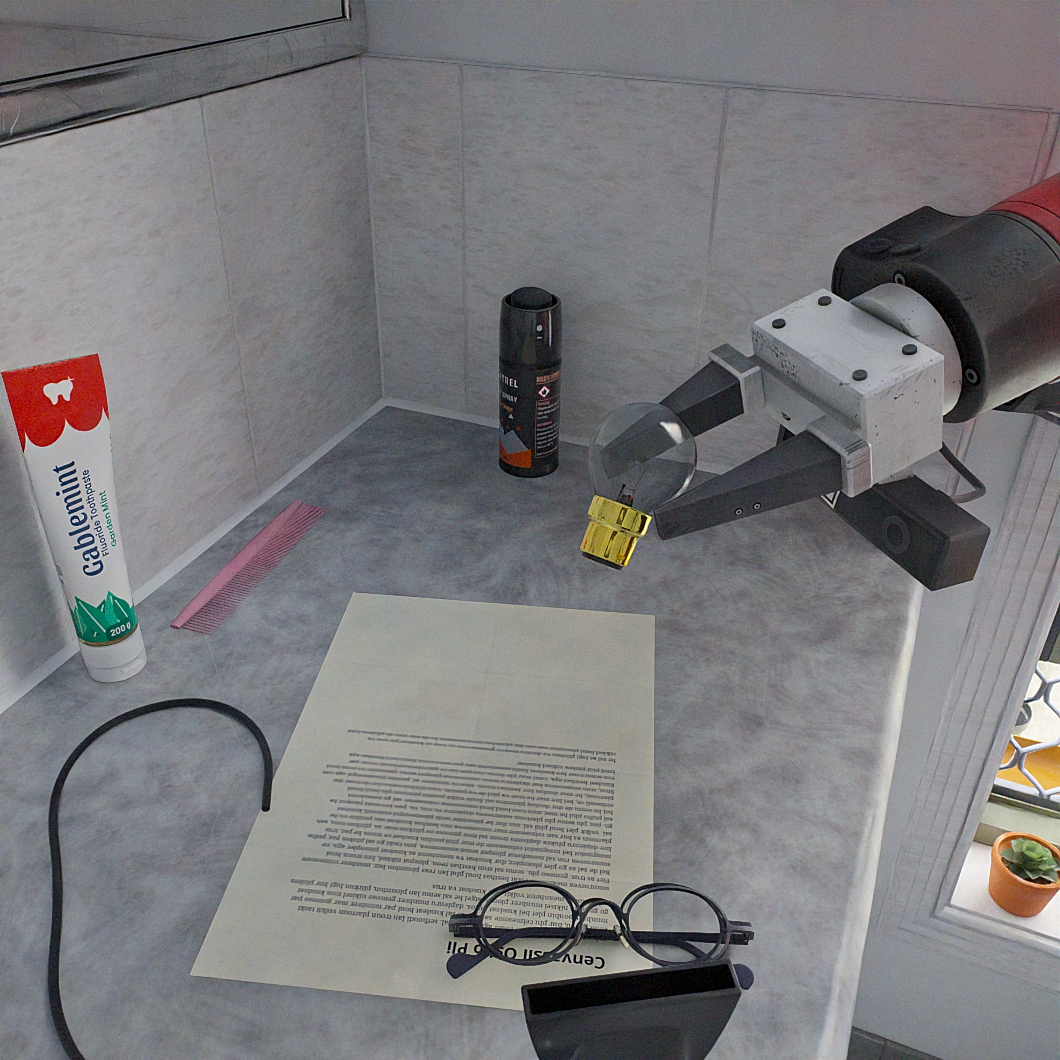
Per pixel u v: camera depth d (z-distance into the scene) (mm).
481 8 768
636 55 741
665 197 775
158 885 511
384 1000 461
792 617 702
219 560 749
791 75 709
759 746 597
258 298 761
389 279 906
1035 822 1098
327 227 824
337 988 465
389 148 844
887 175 708
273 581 728
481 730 605
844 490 422
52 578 633
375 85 821
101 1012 454
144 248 643
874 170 709
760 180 742
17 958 476
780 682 645
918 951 1073
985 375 436
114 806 553
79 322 608
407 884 513
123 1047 441
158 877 515
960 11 653
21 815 547
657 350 840
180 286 681
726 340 812
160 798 558
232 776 572
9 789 562
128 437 667
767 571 748
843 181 721
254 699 625
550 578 736
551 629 686
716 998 377
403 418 947
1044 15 637
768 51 707
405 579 733
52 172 567
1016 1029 1074
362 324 907
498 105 790
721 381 468
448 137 819
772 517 810
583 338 861
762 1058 441
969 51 662
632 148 766
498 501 825
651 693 634
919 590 738
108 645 622
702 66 728
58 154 568
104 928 490
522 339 792
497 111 793
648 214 786
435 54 799
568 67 764
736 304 795
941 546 453
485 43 780
